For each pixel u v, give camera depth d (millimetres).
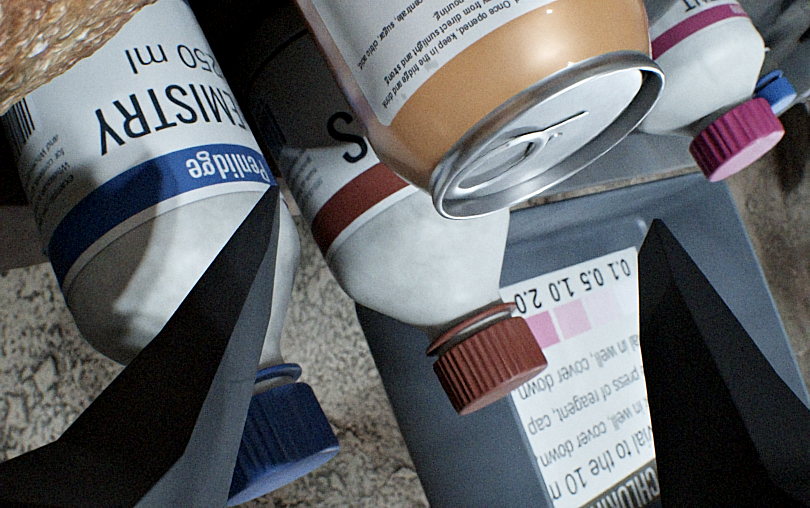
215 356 122
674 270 146
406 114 173
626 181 1668
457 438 402
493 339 279
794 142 2386
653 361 153
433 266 279
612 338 555
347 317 1264
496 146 180
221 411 128
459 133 170
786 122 2348
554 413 498
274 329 223
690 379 139
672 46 339
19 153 223
